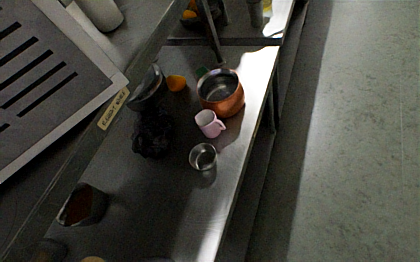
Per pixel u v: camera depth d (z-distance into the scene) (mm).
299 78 1753
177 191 630
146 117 730
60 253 615
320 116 1531
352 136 1395
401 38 1662
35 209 292
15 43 232
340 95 1568
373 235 1111
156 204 629
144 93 775
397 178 1206
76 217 656
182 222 580
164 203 623
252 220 1115
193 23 1003
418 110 1357
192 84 845
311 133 1486
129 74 400
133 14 504
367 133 1377
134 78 413
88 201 673
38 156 343
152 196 646
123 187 693
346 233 1148
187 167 661
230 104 654
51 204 311
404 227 1091
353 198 1219
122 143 794
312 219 1226
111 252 596
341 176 1295
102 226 644
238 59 840
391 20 1778
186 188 627
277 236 1234
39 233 303
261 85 740
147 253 565
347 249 1113
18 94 271
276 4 948
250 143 645
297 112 1601
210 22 701
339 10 2014
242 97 674
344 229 1159
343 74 1650
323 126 1487
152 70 828
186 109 786
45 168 324
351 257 1092
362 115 1446
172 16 484
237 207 1170
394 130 1339
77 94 304
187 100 808
